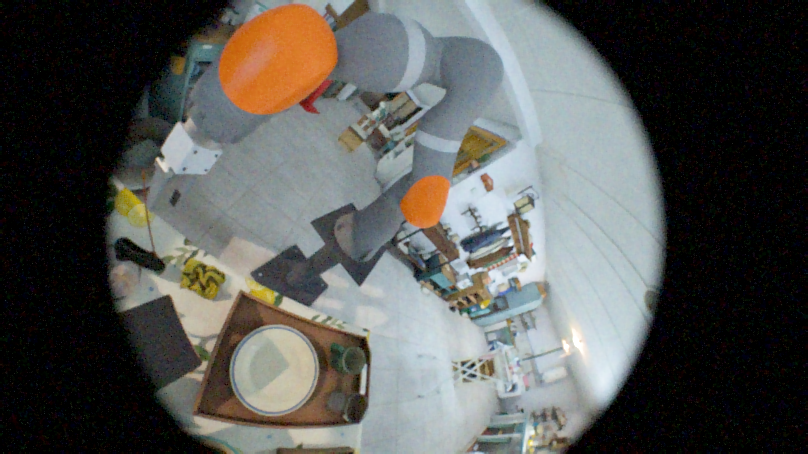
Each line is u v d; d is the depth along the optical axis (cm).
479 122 217.8
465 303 336.9
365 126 424.8
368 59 17.5
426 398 148.6
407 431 106.5
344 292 147.0
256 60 9.9
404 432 104.0
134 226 15.0
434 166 42.7
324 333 42.2
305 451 19.2
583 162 79.5
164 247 20.0
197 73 52.8
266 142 146.2
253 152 128.3
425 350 194.5
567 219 140.9
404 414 117.1
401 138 434.2
